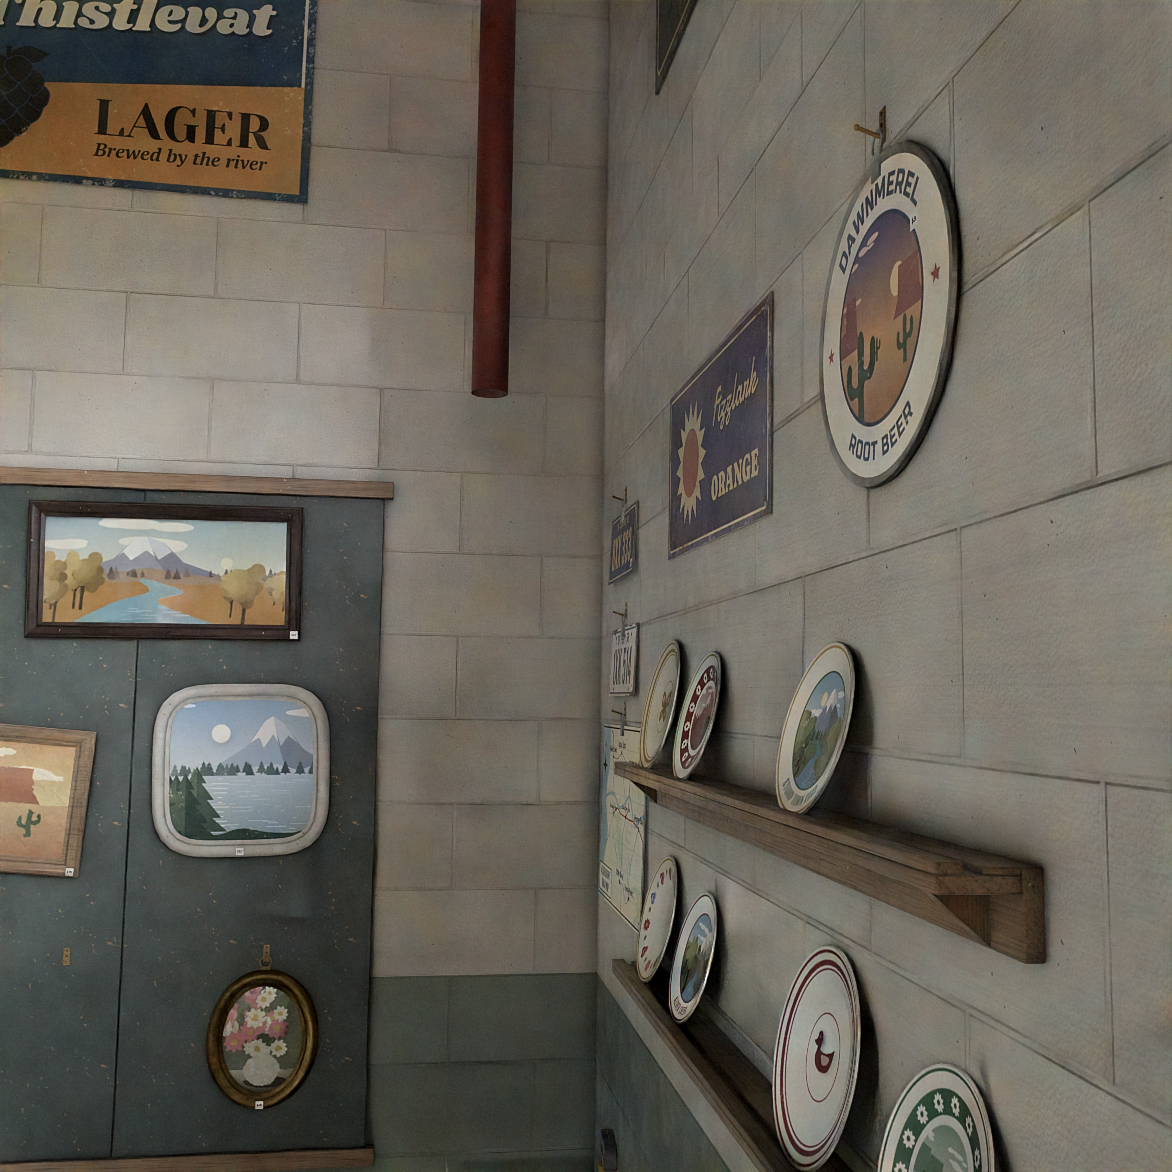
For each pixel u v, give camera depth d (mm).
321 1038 2710
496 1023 2787
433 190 2953
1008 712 915
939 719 1035
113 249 2821
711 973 1777
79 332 2791
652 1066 2175
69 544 2710
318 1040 2708
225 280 2854
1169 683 722
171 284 2834
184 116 2870
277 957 2712
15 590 2701
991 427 955
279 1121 2679
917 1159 1008
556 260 2984
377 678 2805
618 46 2898
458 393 2915
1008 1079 900
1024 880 854
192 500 2779
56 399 2769
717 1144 1717
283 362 2857
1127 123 781
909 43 1140
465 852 2813
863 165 1251
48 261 2796
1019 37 928
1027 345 902
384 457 2872
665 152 2291
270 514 2769
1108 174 802
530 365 2949
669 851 2085
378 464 2868
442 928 2789
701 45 2013
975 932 896
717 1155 1715
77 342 2788
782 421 1506
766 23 1627
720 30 1884
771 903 1495
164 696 2728
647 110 2491
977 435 979
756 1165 1247
